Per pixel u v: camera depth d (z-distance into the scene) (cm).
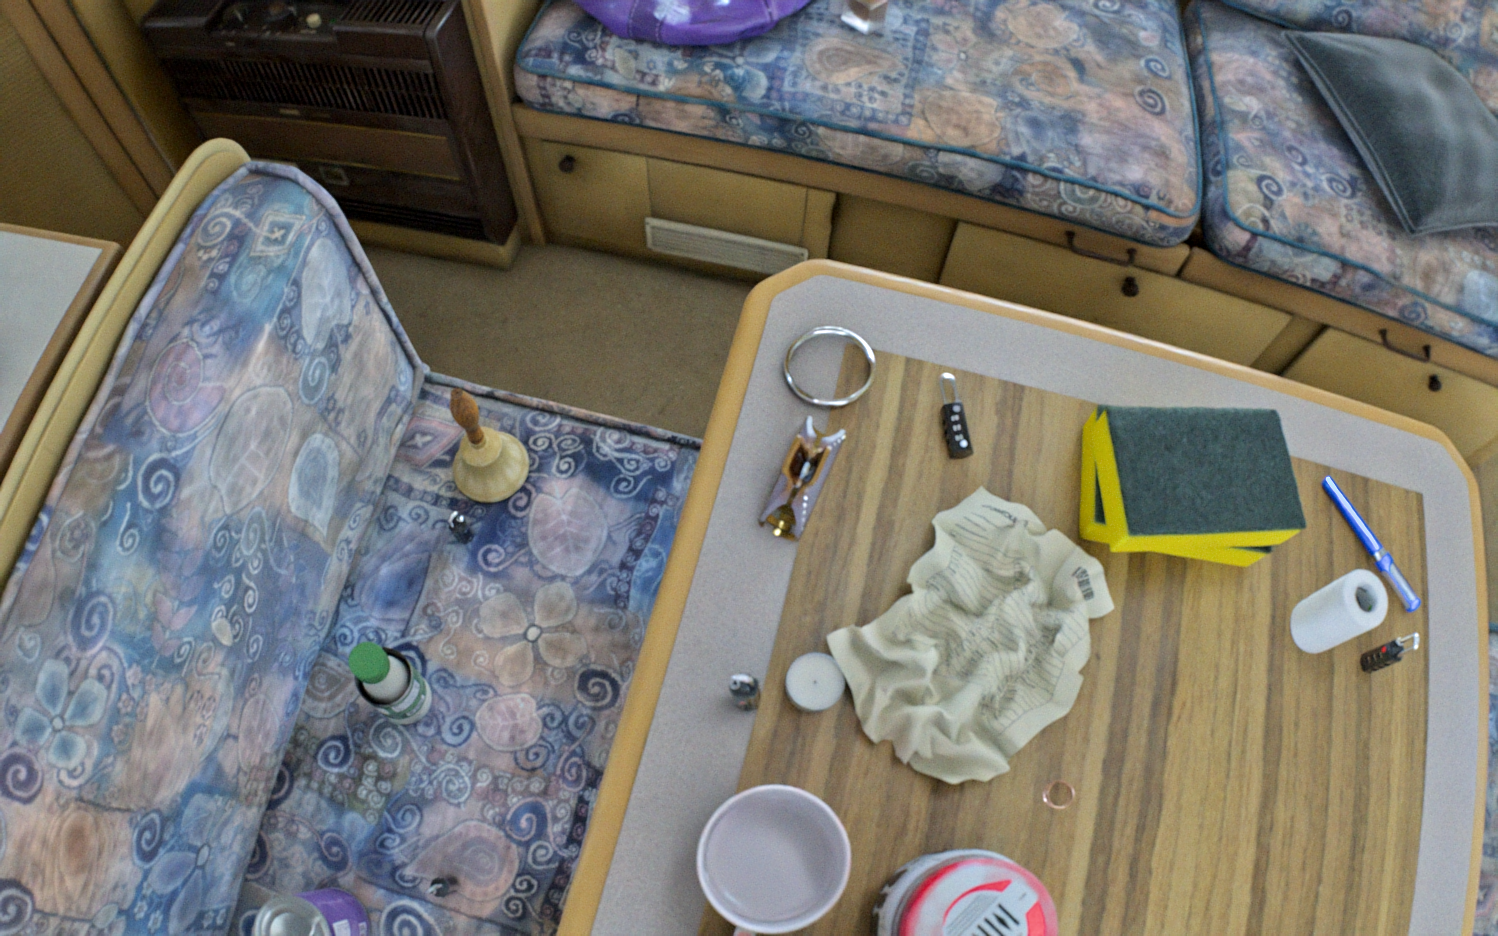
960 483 66.2
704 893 54.1
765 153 126.2
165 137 146.2
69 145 135.6
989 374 70.3
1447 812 53.4
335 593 87.3
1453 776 54.6
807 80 117.0
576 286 158.6
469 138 127.4
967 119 115.0
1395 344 118.2
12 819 46.9
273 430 70.8
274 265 67.6
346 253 78.1
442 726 83.9
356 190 144.1
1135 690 59.2
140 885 58.4
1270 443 59.1
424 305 157.3
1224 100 120.2
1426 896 50.6
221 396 63.6
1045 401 69.1
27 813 47.8
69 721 51.6
